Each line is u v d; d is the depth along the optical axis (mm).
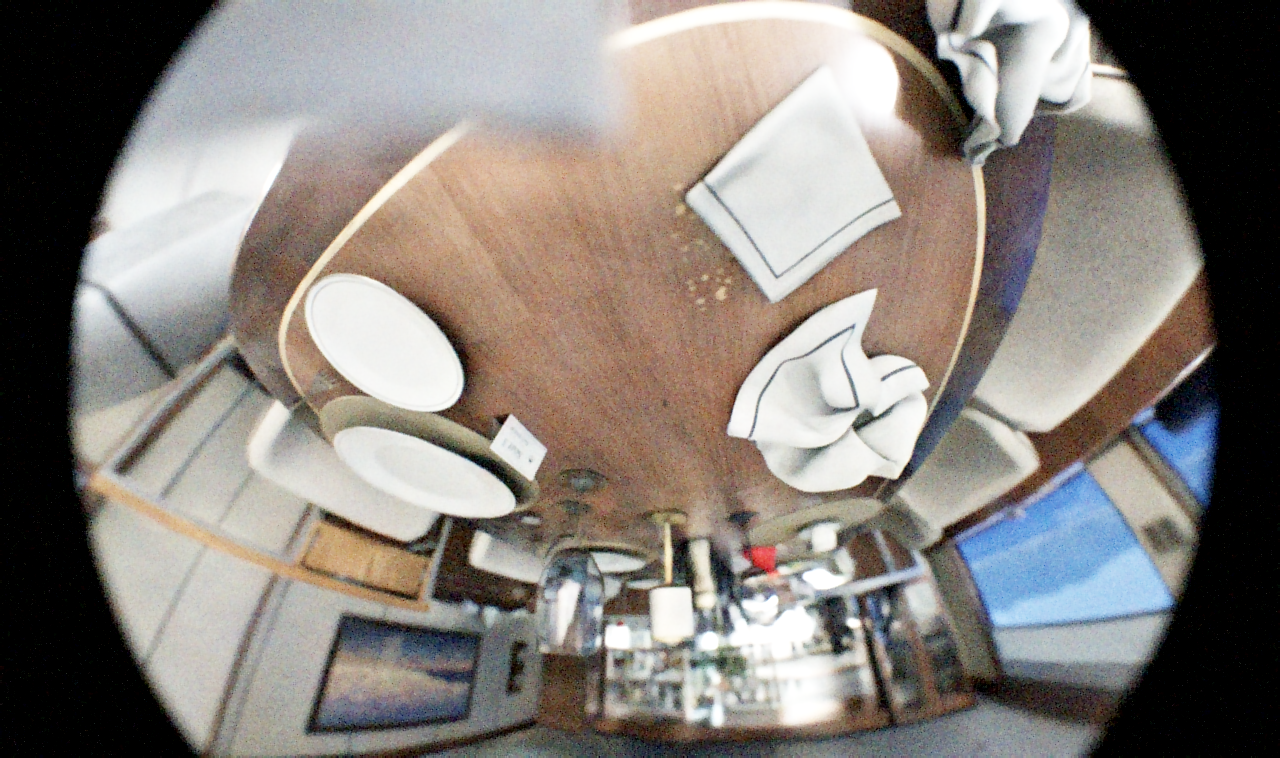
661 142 135
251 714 596
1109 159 103
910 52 87
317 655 1031
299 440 417
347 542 686
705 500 499
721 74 110
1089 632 689
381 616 1492
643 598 2875
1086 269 171
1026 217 135
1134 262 119
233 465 964
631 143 135
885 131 119
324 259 165
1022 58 56
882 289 196
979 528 1611
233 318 189
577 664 2585
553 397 289
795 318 220
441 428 326
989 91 71
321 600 1189
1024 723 790
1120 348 155
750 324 225
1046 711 740
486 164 138
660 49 102
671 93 117
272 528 1076
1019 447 397
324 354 217
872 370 221
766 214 160
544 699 2399
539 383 273
